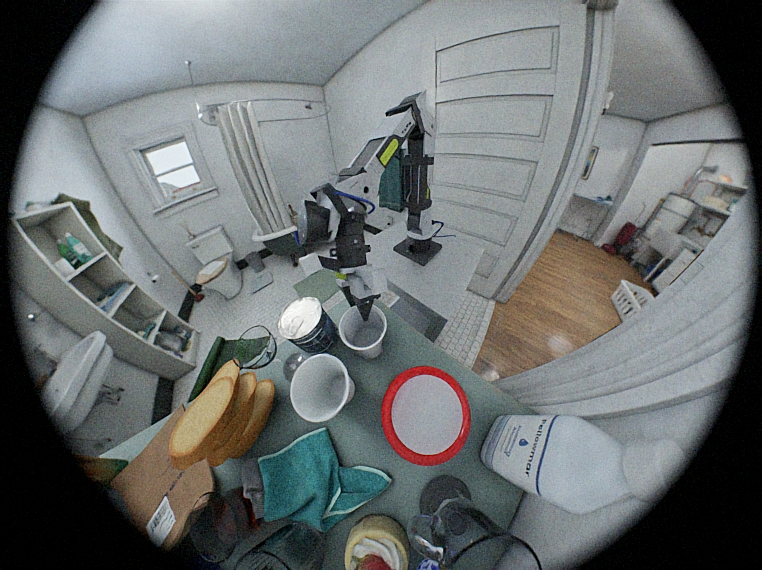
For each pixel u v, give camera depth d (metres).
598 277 0.995
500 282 0.980
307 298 0.247
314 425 0.141
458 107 0.655
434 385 0.147
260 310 1.144
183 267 1.081
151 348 0.336
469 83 0.536
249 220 1.602
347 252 0.221
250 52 0.565
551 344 0.670
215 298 1.219
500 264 0.928
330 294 1.317
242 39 0.416
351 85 1.211
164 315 0.541
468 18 0.354
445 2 0.339
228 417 0.087
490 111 0.558
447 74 0.575
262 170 1.065
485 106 0.560
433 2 0.368
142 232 0.647
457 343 0.863
